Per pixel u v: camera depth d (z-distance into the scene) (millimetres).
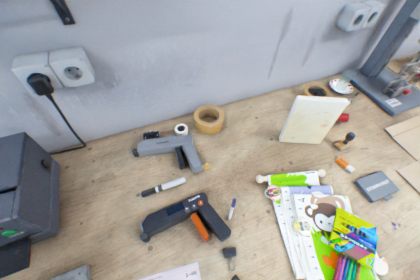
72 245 559
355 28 793
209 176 695
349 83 995
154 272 529
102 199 636
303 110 659
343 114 830
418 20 783
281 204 639
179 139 732
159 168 706
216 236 585
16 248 506
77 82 539
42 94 504
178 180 663
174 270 532
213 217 574
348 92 961
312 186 665
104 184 665
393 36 879
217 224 563
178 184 663
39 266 528
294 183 673
